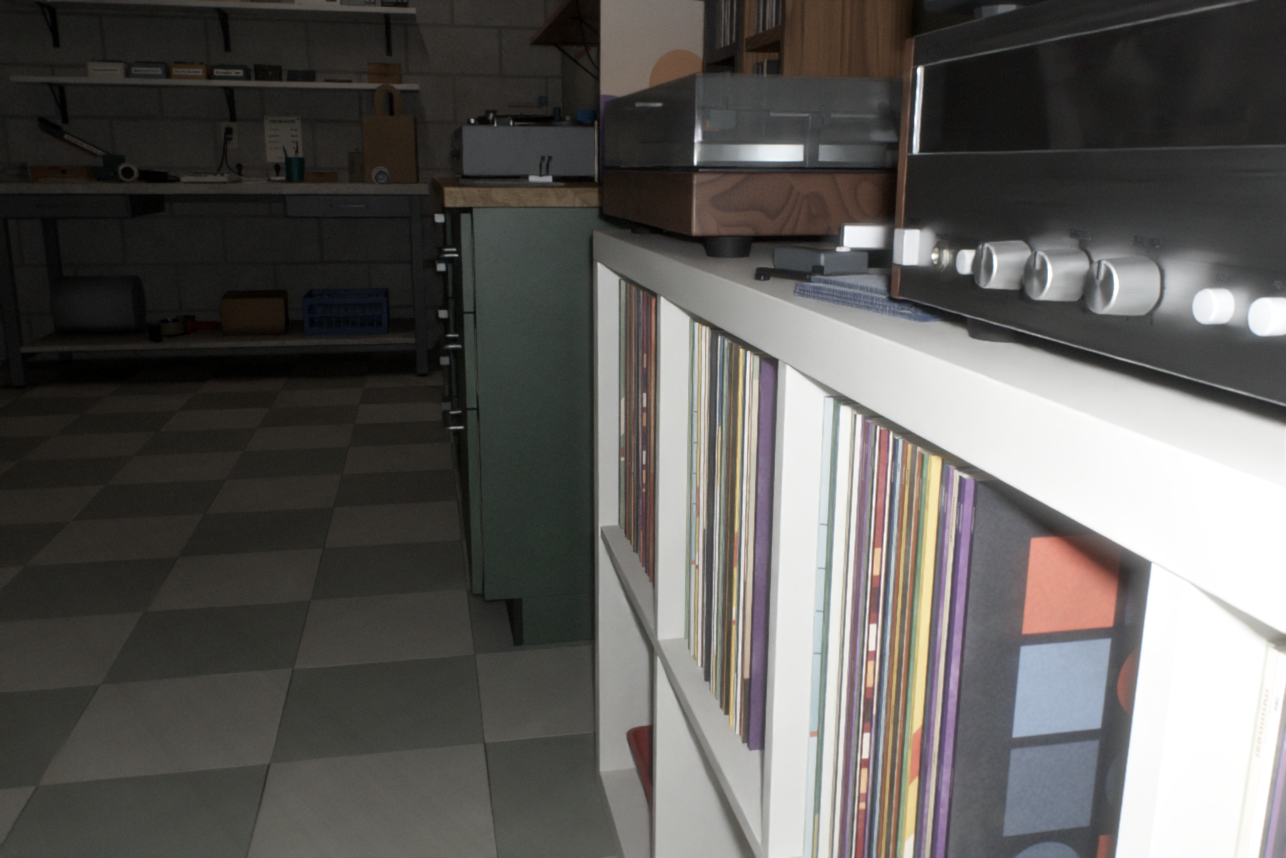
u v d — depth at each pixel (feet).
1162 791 1.058
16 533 8.214
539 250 5.849
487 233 5.773
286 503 8.987
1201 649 1.027
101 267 15.245
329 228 15.734
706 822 3.649
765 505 2.652
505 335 5.918
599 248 4.234
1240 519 0.927
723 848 3.686
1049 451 1.209
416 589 7.187
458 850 4.455
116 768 5.039
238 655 6.204
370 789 4.884
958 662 1.642
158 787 4.887
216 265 15.547
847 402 2.079
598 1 9.204
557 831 4.586
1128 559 1.646
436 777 4.983
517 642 6.348
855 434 1.985
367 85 14.718
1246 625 1.031
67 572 7.441
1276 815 1.018
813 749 2.302
